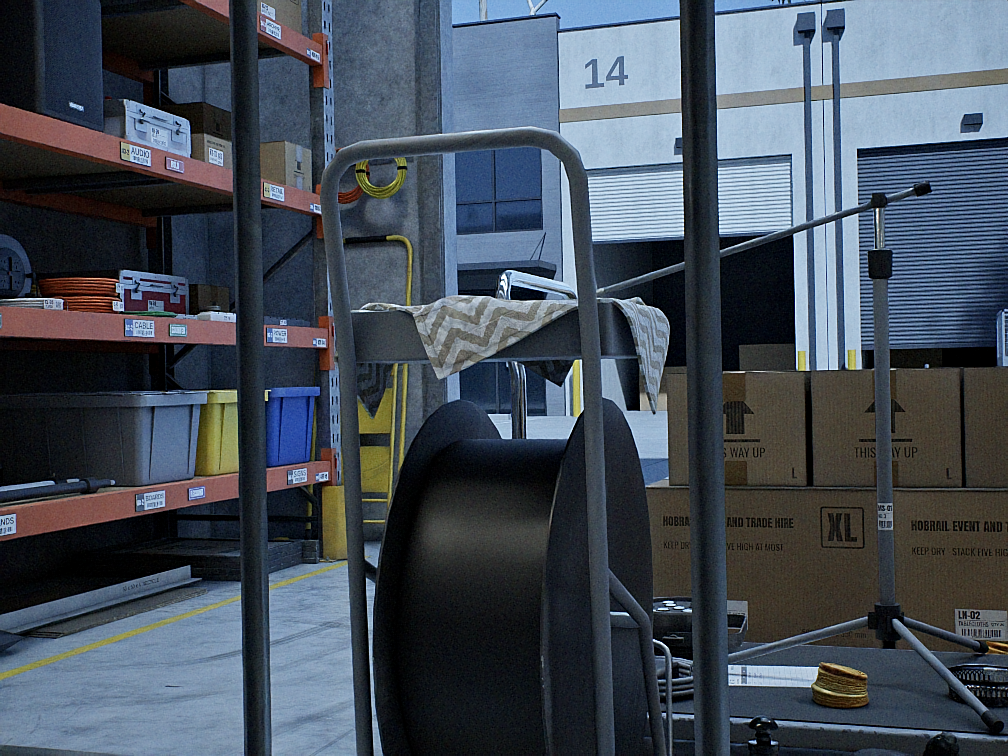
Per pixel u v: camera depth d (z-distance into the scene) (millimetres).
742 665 2292
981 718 1858
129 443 3998
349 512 1518
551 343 1449
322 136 5152
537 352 1455
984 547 2615
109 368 5275
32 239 4841
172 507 4070
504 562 1486
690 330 159
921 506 2650
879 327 2134
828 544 2714
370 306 1626
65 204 4826
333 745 2519
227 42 5011
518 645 1457
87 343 4934
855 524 2696
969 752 1829
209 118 5041
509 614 1465
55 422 4079
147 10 4465
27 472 4128
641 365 1495
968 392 2633
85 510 3654
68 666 3287
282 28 4832
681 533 2813
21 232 4783
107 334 3768
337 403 5212
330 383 5154
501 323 1442
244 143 177
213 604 4164
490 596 1476
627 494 1788
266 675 178
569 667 1489
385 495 5712
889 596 2131
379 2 5711
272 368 5890
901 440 2675
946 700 2024
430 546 1523
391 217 5698
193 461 4284
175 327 4100
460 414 1731
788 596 2740
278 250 5878
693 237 158
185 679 3112
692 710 1991
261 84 5902
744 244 2240
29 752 190
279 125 5873
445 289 5617
